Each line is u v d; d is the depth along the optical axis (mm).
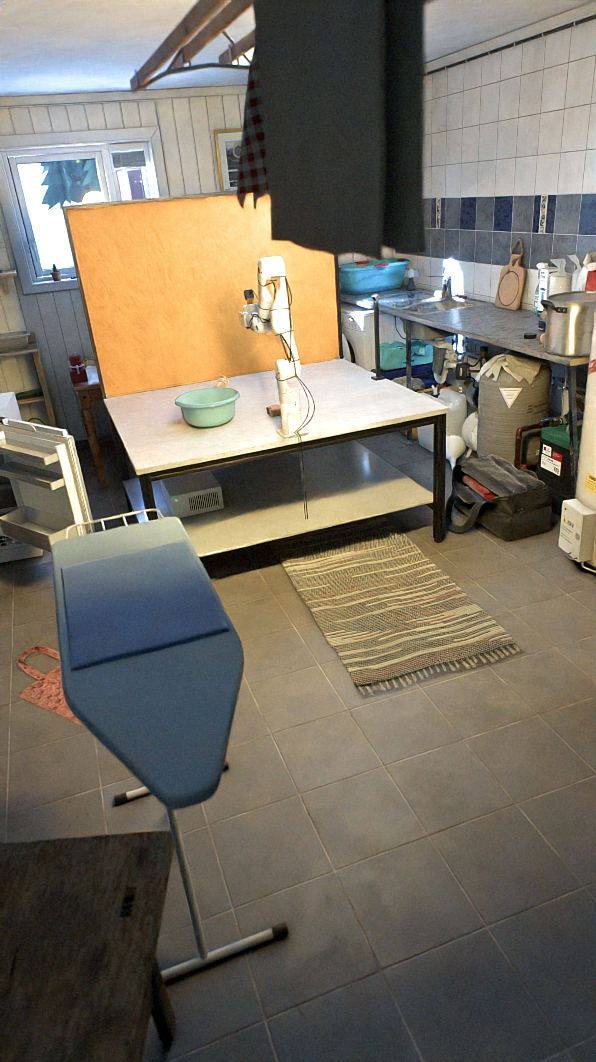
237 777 2345
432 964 1748
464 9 3257
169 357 4122
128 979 1328
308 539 3844
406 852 2035
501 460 3864
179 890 1988
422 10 862
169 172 5022
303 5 1061
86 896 1491
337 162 1059
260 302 3129
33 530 3393
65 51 3337
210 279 4022
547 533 3686
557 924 1813
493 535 3717
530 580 3289
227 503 3813
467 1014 1642
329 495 3793
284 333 3027
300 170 1198
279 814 2194
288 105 1181
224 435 3280
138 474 2980
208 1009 1699
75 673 1466
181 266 3943
